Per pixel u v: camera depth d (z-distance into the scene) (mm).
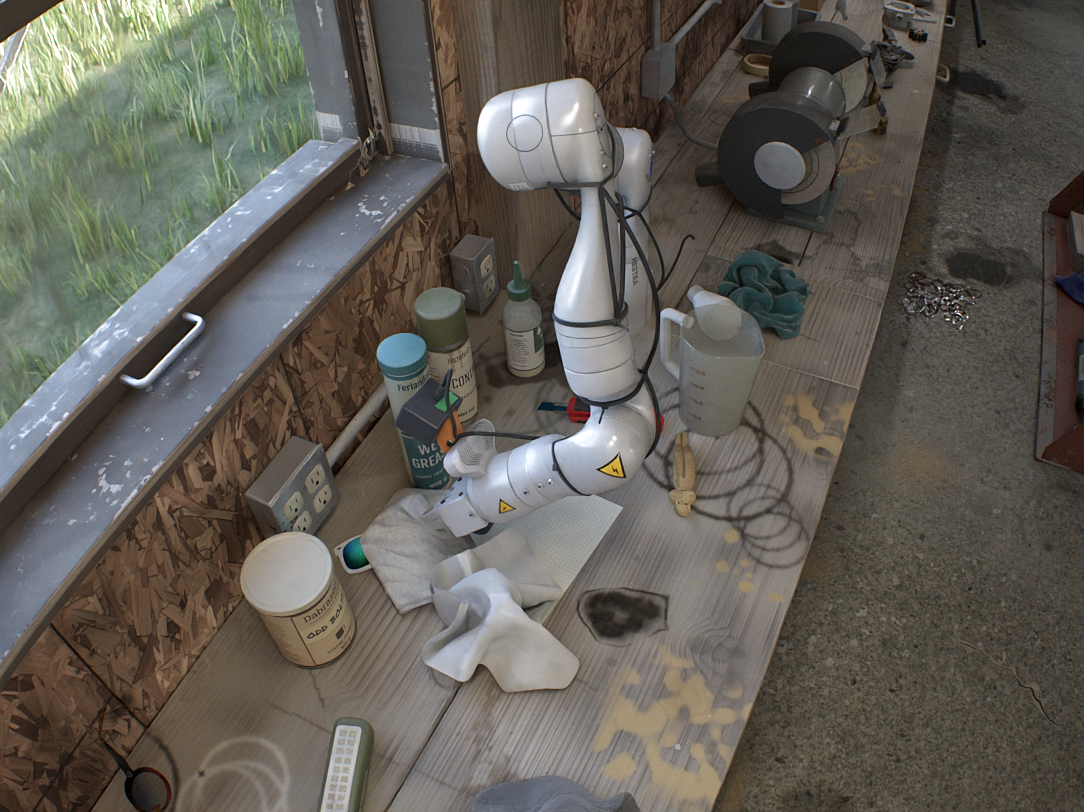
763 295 1345
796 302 1337
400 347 1014
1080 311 2708
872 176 1936
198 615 1004
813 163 1571
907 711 1856
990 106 3767
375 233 1108
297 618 921
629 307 1305
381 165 1224
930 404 2486
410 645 1018
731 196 1895
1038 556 2095
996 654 1923
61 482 855
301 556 950
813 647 1995
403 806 883
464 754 922
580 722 940
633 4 1694
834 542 2190
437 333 1119
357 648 1018
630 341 850
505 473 953
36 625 744
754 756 1826
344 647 1004
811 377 1271
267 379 1010
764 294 1348
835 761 1796
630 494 1149
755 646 987
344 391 1170
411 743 933
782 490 1136
